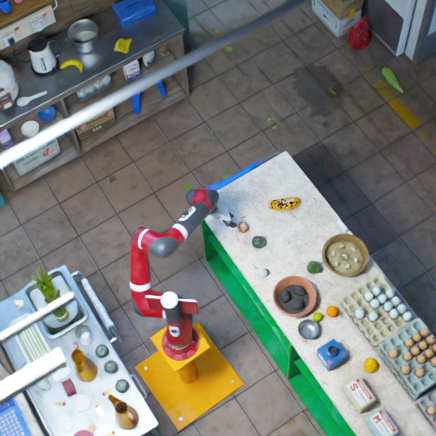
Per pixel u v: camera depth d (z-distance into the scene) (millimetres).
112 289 5214
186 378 4783
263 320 4963
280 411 4794
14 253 5369
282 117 5774
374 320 4053
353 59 5990
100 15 5256
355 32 5872
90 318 4290
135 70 5421
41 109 4998
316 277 4296
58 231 5430
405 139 5641
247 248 4394
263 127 5742
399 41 5816
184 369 4626
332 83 5896
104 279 5251
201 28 6199
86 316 4242
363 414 3943
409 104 5778
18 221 5482
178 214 5447
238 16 6238
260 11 6251
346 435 4294
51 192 5576
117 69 5121
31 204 5539
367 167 5549
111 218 5457
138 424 4013
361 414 3944
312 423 4751
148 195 5527
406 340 3929
